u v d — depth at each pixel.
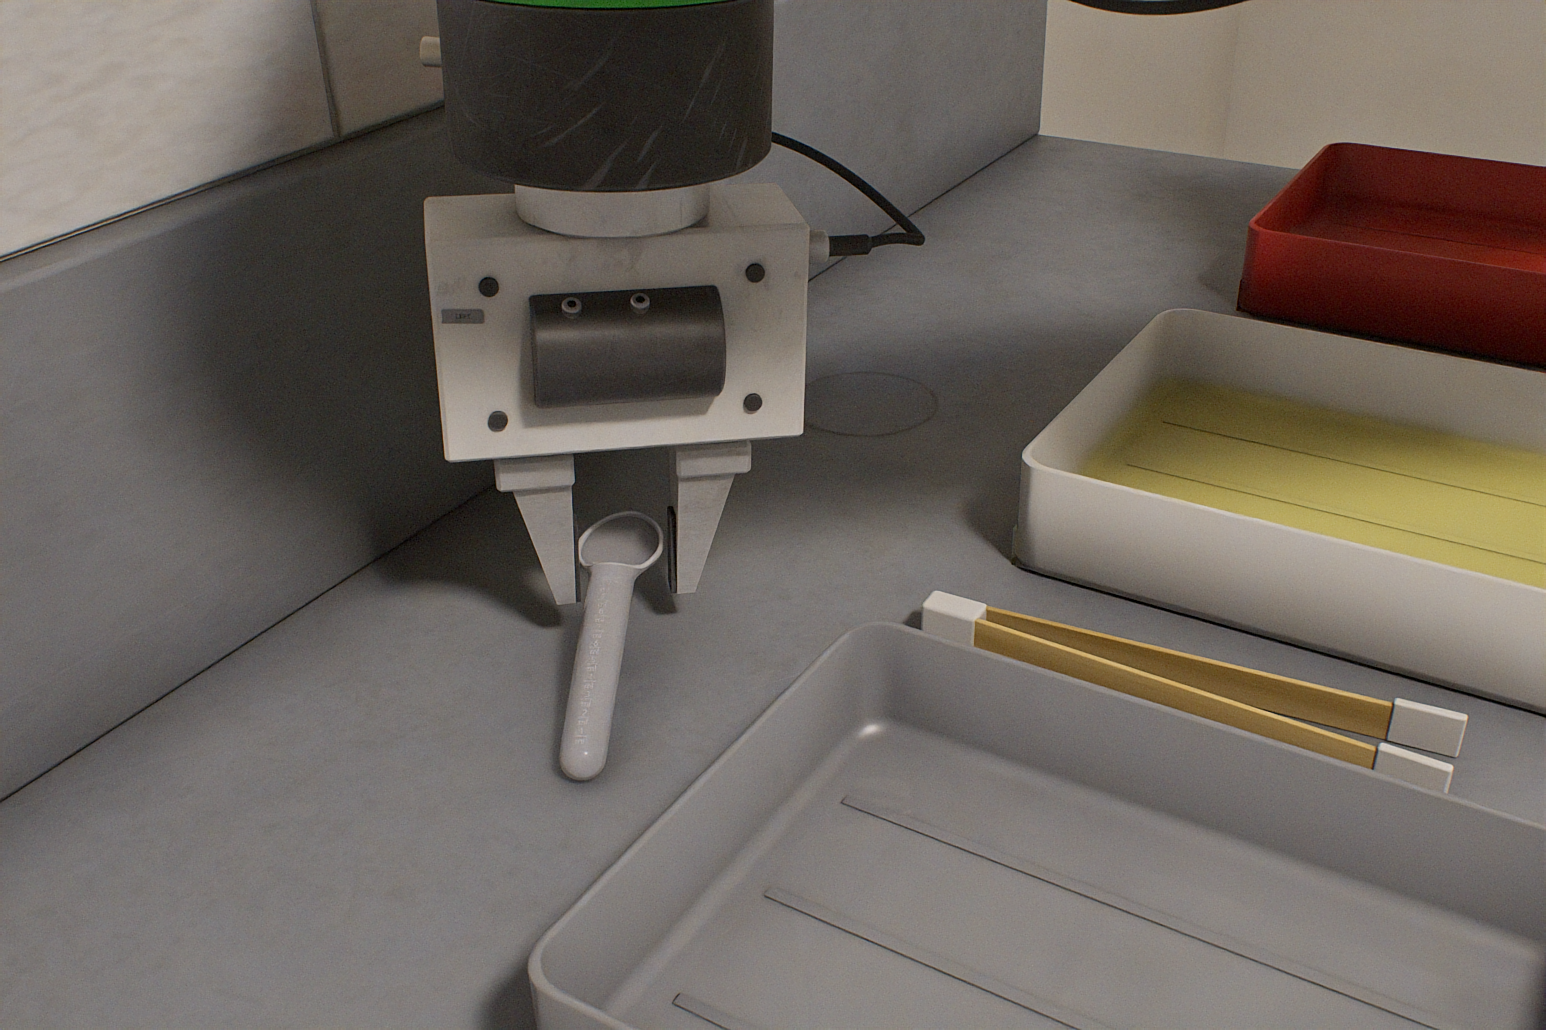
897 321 0.810
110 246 0.473
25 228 0.464
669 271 0.475
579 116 0.422
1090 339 0.782
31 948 0.433
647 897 0.403
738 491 0.653
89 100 0.472
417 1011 0.409
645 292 0.474
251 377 0.533
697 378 0.477
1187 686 0.501
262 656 0.556
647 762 0.497
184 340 0.505
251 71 0.522
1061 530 0.571
